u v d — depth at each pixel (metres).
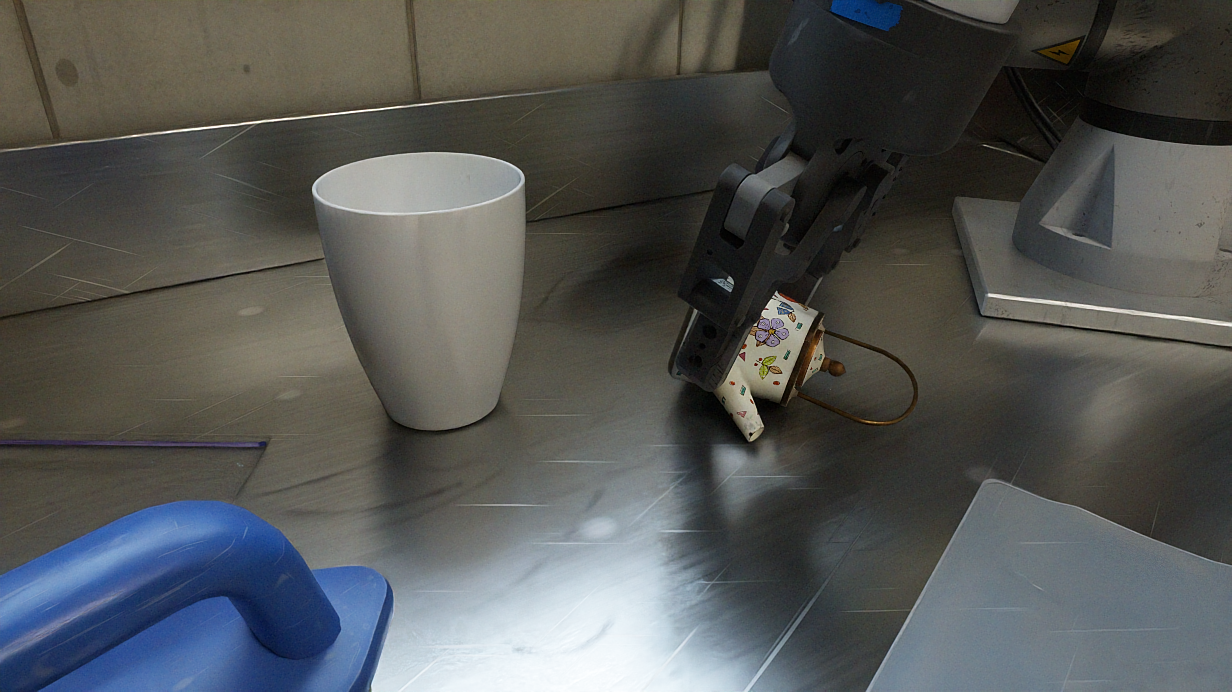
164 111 0.445
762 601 0.262
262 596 0.178
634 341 0.419
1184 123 0.419
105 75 0.423
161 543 0.161
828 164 0.278
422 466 0.324
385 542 0.285
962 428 0.352
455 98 0.513
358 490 0.310
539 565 0.276
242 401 0.364
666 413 0.360
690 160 0.622
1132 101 0.430
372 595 0.213
